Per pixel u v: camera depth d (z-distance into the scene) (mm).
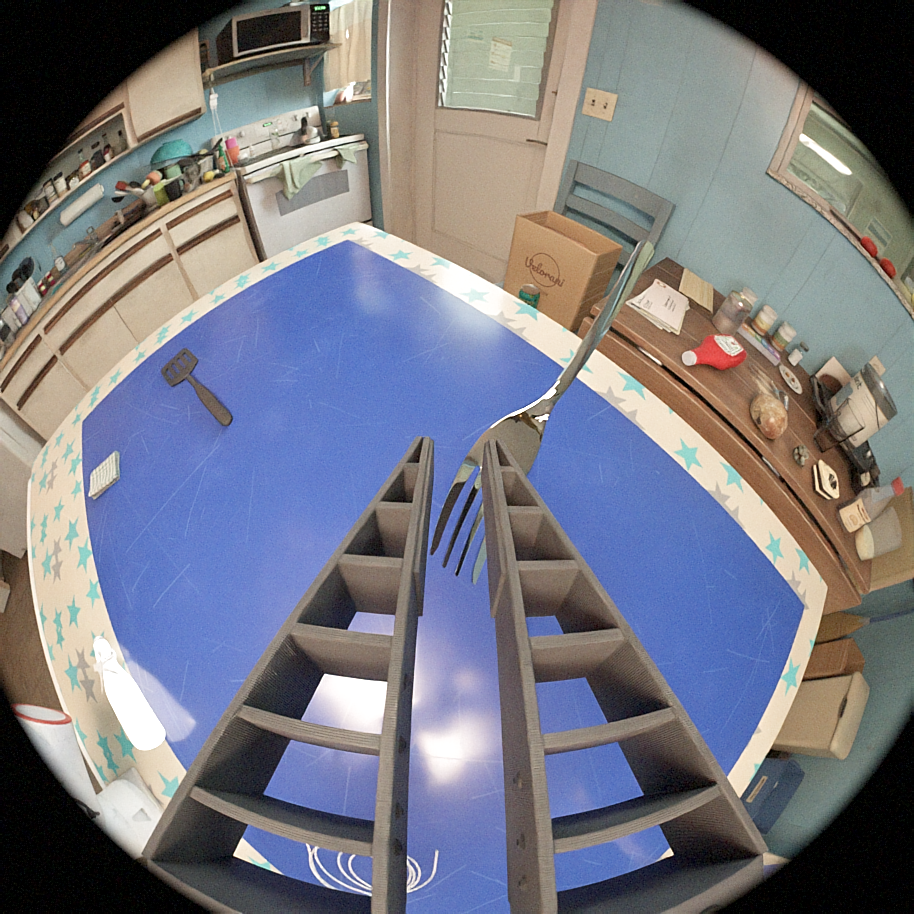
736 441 516
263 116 993
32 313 483
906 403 343
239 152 988
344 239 769
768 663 318
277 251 1436
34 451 689
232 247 1231
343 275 666
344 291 633
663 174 644
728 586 385
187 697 262
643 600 376
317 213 1433
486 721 302
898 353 316
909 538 294
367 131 1199
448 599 369
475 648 344
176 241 946
